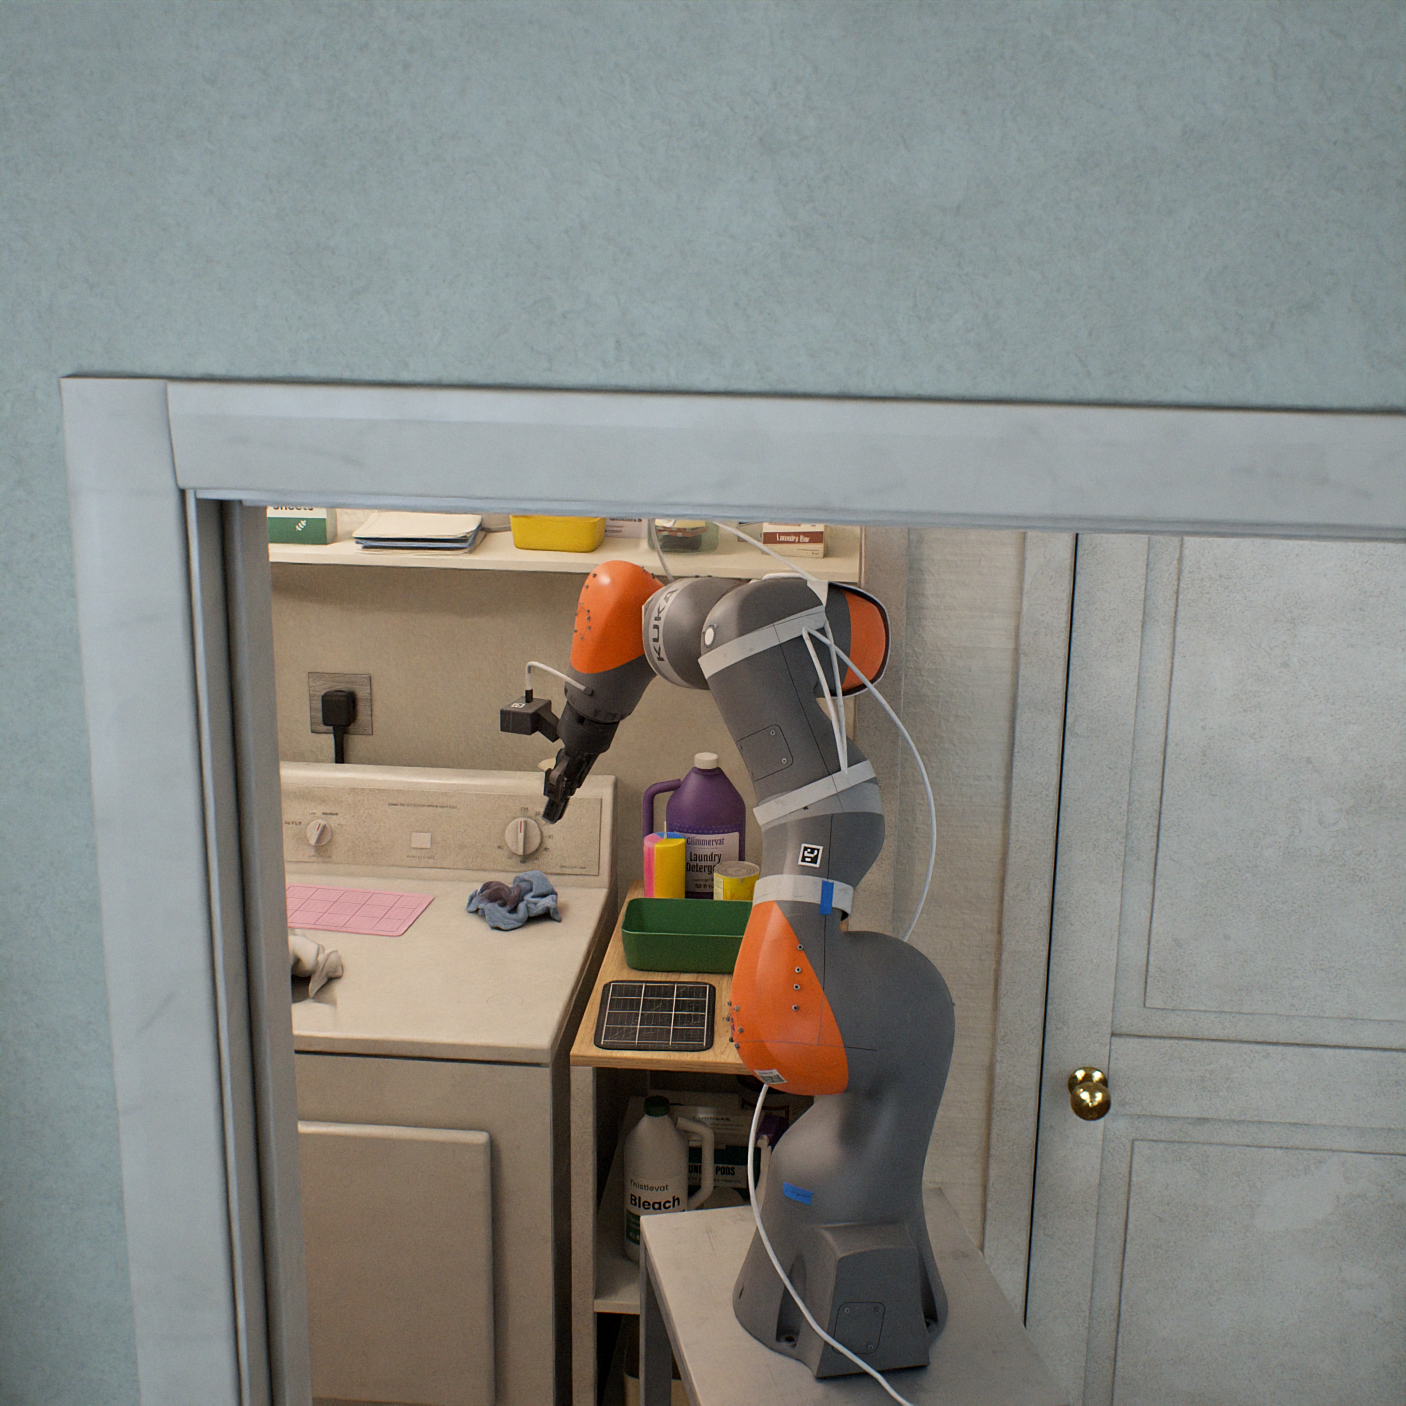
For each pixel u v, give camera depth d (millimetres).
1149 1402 2795
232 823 1142
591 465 1025
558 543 3384
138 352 1041
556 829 3518
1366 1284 2714
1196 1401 2788
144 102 1004
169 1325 1192
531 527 3381
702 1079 3862
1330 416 983
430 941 3289
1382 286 978
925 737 2544
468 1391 3087
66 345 1043
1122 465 1000
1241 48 953
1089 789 2547
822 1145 2190
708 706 3649
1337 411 990
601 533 3422
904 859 2593
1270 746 2515
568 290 1013
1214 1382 2777
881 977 2121
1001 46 962
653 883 3366
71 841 1123
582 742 2658
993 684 2517
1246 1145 2677
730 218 996
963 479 1011
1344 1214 2688
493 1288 3048
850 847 2170
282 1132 1225
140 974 1127
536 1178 3006
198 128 1006
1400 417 981
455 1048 2951
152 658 1076
